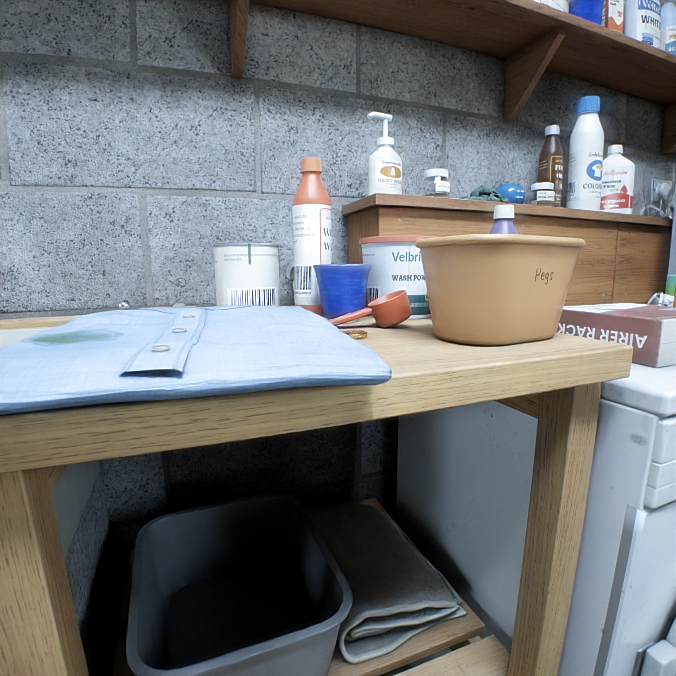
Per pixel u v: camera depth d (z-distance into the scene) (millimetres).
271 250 625
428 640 601
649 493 404
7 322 641
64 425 225
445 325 418
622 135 1156
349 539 748
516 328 396
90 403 205
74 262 720
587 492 443
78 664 295
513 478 588
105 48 681
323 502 986
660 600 456
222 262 612
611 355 382
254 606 666
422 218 782
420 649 585
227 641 597
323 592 601
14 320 668
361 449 1000
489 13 782
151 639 522
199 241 791
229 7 740
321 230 618
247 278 608
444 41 892
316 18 799
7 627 251
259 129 798
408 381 302
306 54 805
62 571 290
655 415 395
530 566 474
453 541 741
